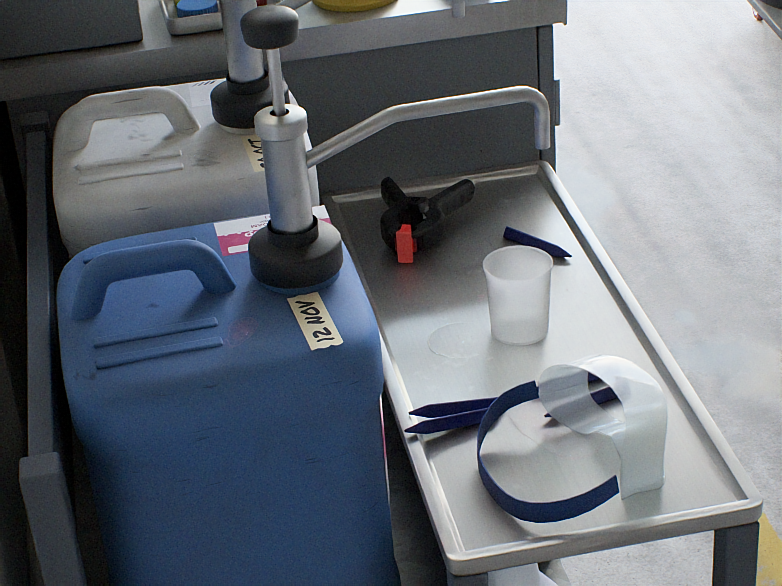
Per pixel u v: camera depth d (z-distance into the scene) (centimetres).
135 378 124.5
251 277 136.0
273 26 122.5
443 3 184.7
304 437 128.3
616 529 133.7
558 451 144.6
